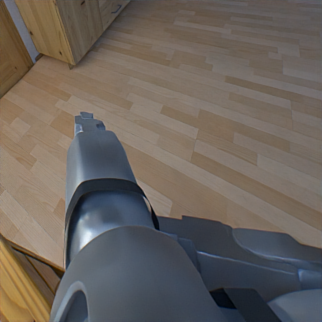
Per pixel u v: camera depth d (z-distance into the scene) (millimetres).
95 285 62
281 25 1593
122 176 108
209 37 1648
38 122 1364
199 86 1327
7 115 1458
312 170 913
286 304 60
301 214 823
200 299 58
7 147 1269
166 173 998
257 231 102
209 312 56
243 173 943
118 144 135
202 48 1573
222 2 1974
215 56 1488
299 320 56
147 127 1191
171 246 74
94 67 1653
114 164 114
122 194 98
